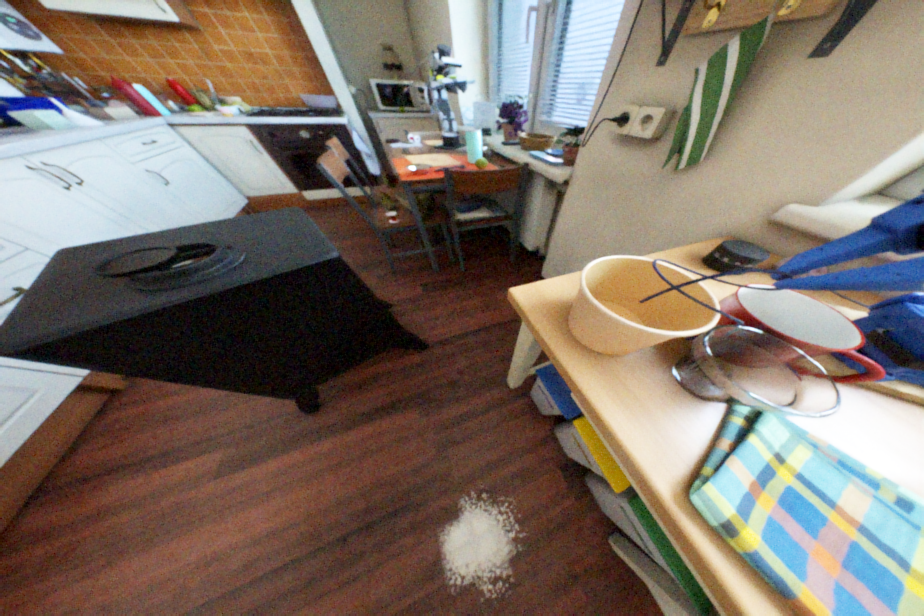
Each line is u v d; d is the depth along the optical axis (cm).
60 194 87.4
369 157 203.3
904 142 29.6
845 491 16.6
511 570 57.1
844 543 14.6
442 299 129.1
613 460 46.8
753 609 13.0
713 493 15.8
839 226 34.8
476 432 79.8
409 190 97.3
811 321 23.5
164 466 69.8
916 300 23.0
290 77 179.2
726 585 13.7
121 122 120.5
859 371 23.2
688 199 54.3
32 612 50.3
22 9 126.1
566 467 73.2
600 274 26.3
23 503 62.6
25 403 65.5
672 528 16.4
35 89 131.8
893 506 16.1
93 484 66.2
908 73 27.9
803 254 16.3
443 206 137.5
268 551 58.0
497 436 79.1
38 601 51.4
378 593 53.8
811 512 15.7
